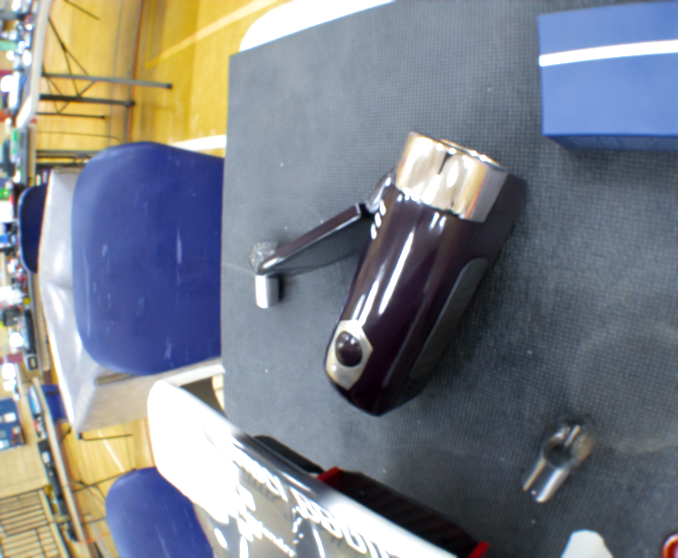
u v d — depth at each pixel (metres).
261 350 0.312
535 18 0.145
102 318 0.651
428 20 0.181
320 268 0.246
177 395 0.144
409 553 0.074
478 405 0.189
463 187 0.125
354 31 0.214
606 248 0.141
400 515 0.160
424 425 0.213
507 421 0.179
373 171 0.219
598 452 0.148
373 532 0.080
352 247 0.212
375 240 0.147
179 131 1.963
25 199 1.531
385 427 0.233
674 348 0.125
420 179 0.130
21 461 7.198
